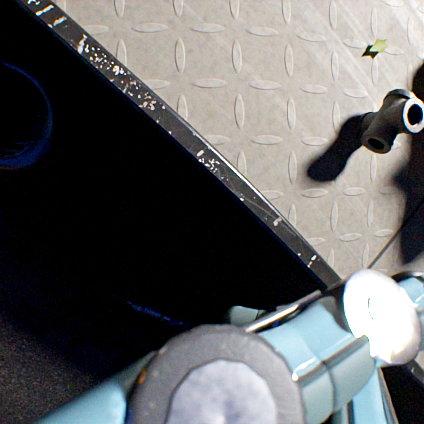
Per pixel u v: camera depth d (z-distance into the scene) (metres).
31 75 0.734
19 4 0.122
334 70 0.170
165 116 0.150
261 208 0.171
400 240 0.213
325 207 0.192
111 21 0.141
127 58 0.148
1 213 1.027
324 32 0.162
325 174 0.186
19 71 0.722
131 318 1.237
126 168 1.080
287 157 0.179
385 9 0.164
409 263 0.221
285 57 0.163
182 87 0.158
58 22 0.127
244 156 0.174
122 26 0.143
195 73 0.157
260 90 0.166
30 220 1.056
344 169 0.188
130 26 0.144
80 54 0.134
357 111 0.179
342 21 0.162
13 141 0.683
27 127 0.705
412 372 0.247
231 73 0.160
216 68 0.158
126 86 0.142
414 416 0.617
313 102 0.173
